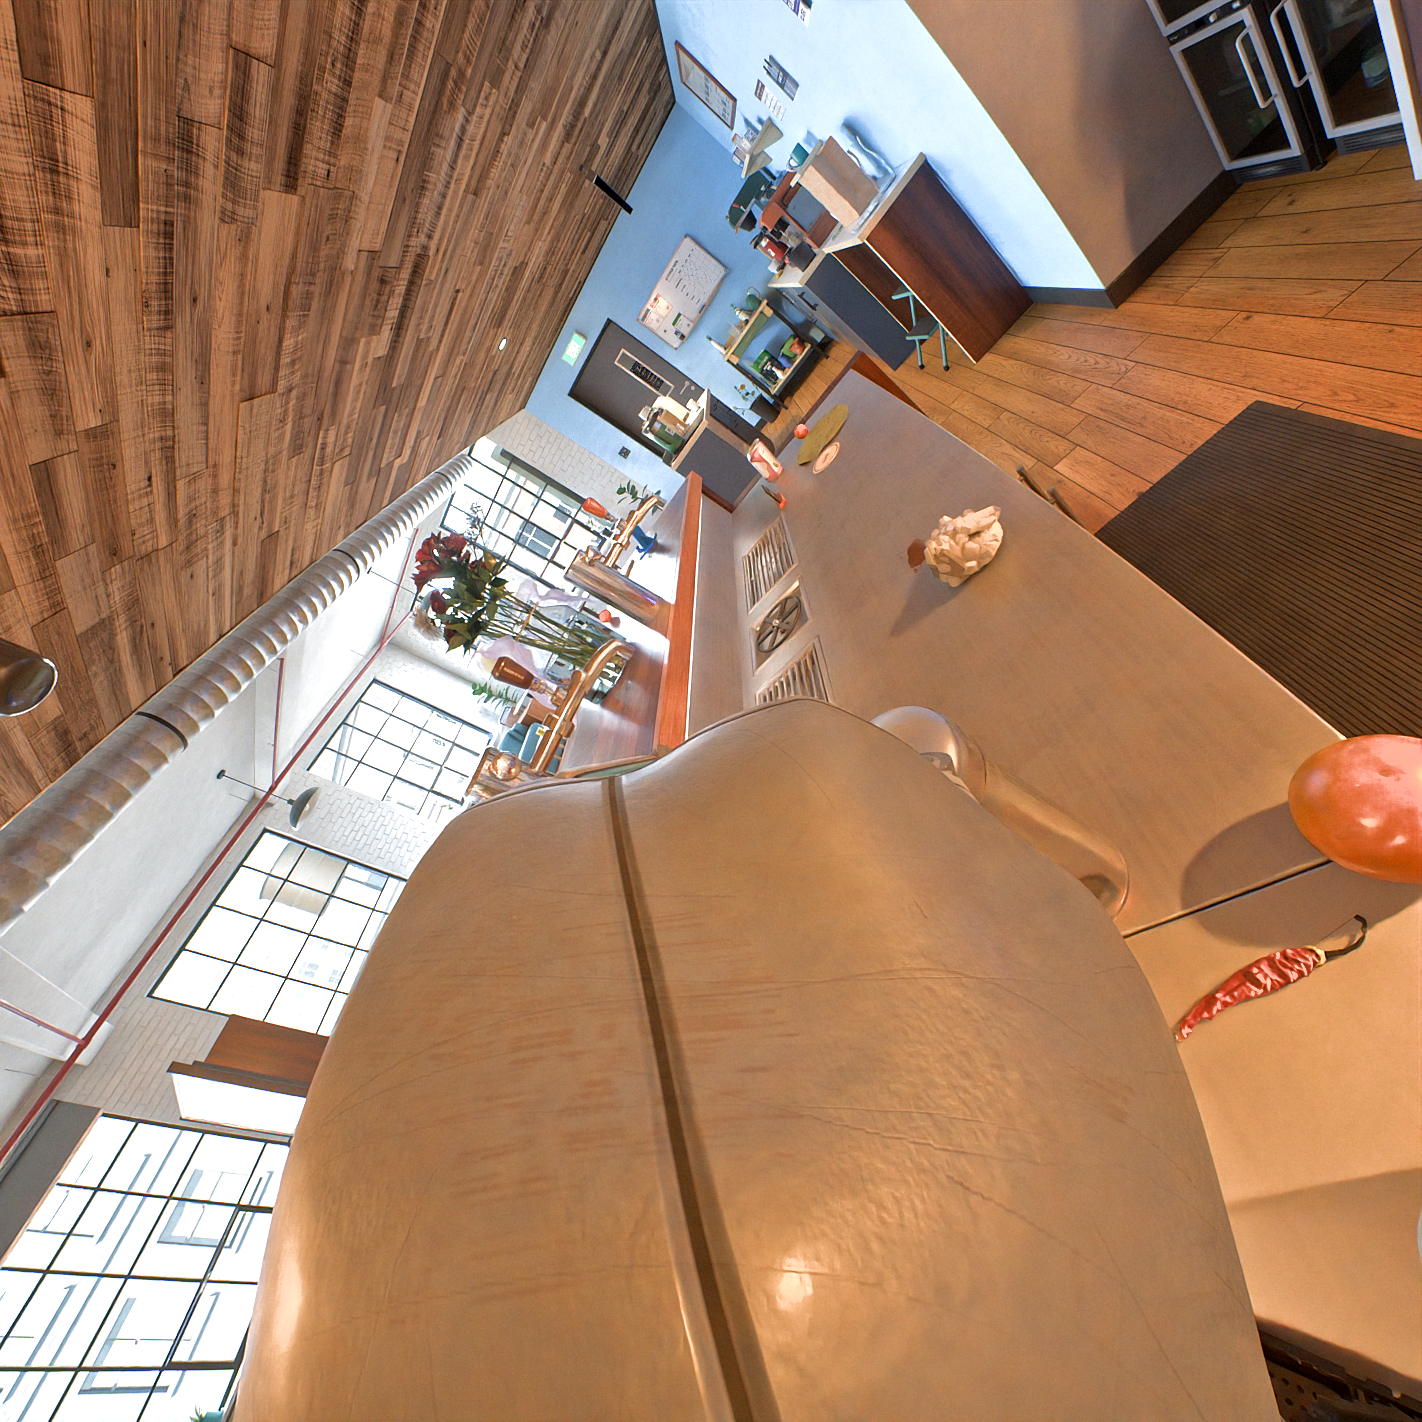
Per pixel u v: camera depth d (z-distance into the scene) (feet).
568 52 6.536
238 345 4.383
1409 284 3.078
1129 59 4.199
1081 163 4.794
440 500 16.297
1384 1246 0.554
